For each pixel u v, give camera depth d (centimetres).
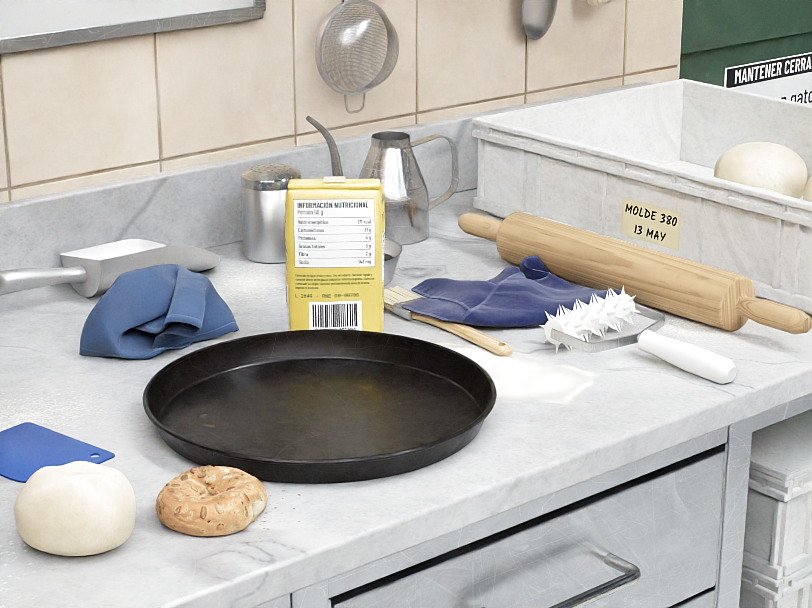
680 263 180.1
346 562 133.0
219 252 203.6
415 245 206.2
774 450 182.9
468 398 159.6
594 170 201.7
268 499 139.2
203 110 204.1
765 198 181.4
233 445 149.3
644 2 248.9
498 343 171.1
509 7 231.9
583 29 242.2
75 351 171.8
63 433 152.0
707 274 177.0
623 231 200.1
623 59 249.3
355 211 170.4
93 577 126.5
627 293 184.3
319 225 170.5
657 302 181.3
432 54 225.2
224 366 166.0
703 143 237.5
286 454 147.5
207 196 202.8
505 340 174.8
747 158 214.9
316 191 170.0
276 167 198.3
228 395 160.3
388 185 204.2
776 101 226.0
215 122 205.7
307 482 141.8
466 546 147.9
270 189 196.2
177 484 136.1
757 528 182.3
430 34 224.1
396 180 204.3
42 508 127.3
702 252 191.2
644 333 168.6
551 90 241.2
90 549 128.0
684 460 164.9
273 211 197.1
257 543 131.8
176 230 201.1
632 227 198.8
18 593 124.1
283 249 198.9
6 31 184.1
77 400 159.4
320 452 147.9
